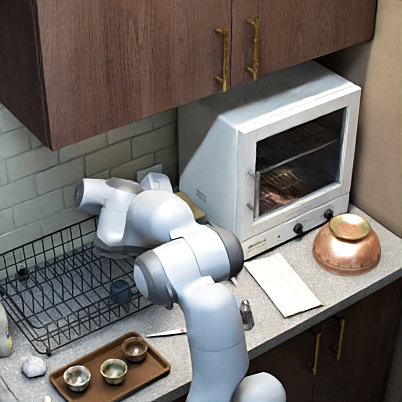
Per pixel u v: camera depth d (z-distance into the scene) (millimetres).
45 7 1792
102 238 2047
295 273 2524
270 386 1796
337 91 2475
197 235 1728
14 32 1930
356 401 2905
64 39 1859
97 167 2517
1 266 2485
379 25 2418
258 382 1797
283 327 2361
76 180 2495
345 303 2463
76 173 2482
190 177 2615
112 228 2039
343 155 2598
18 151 2326
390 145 2560
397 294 2702
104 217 2051
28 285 2497
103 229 2049
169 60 2059
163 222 1735
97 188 2077
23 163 2355
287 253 2607
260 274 2522
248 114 2367
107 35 1920
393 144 2548
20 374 2223
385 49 2433
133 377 2211
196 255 1694
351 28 2374
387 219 2690
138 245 1885
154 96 2086
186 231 1743
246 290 2480
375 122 2580
